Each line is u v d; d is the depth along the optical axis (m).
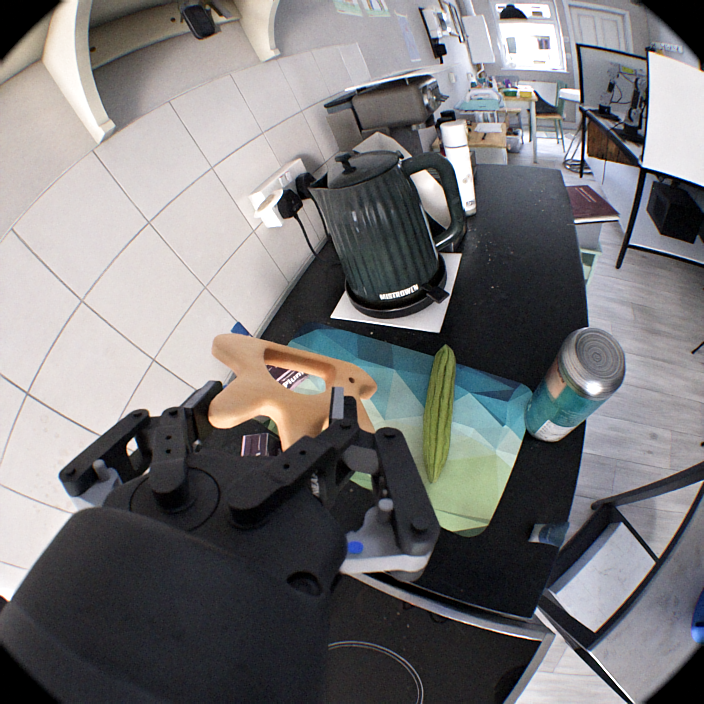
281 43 0.402
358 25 0.569
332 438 0.112
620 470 0.810
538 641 0.159
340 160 0.335
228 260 0.491
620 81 0.899
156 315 0.391
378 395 0.420
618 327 1.128
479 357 0.399
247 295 0.548
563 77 1.974
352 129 0.566
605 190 1.398
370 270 0.421
